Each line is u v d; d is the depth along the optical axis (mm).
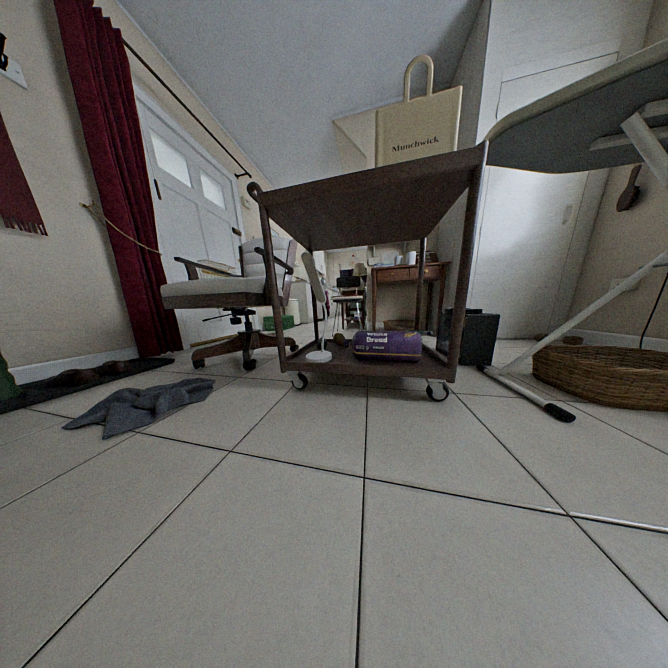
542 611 164
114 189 886
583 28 897
